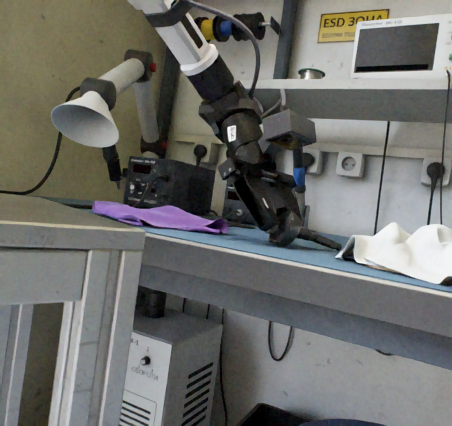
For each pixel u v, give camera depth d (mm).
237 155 588
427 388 1052
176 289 519
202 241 491
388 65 874
